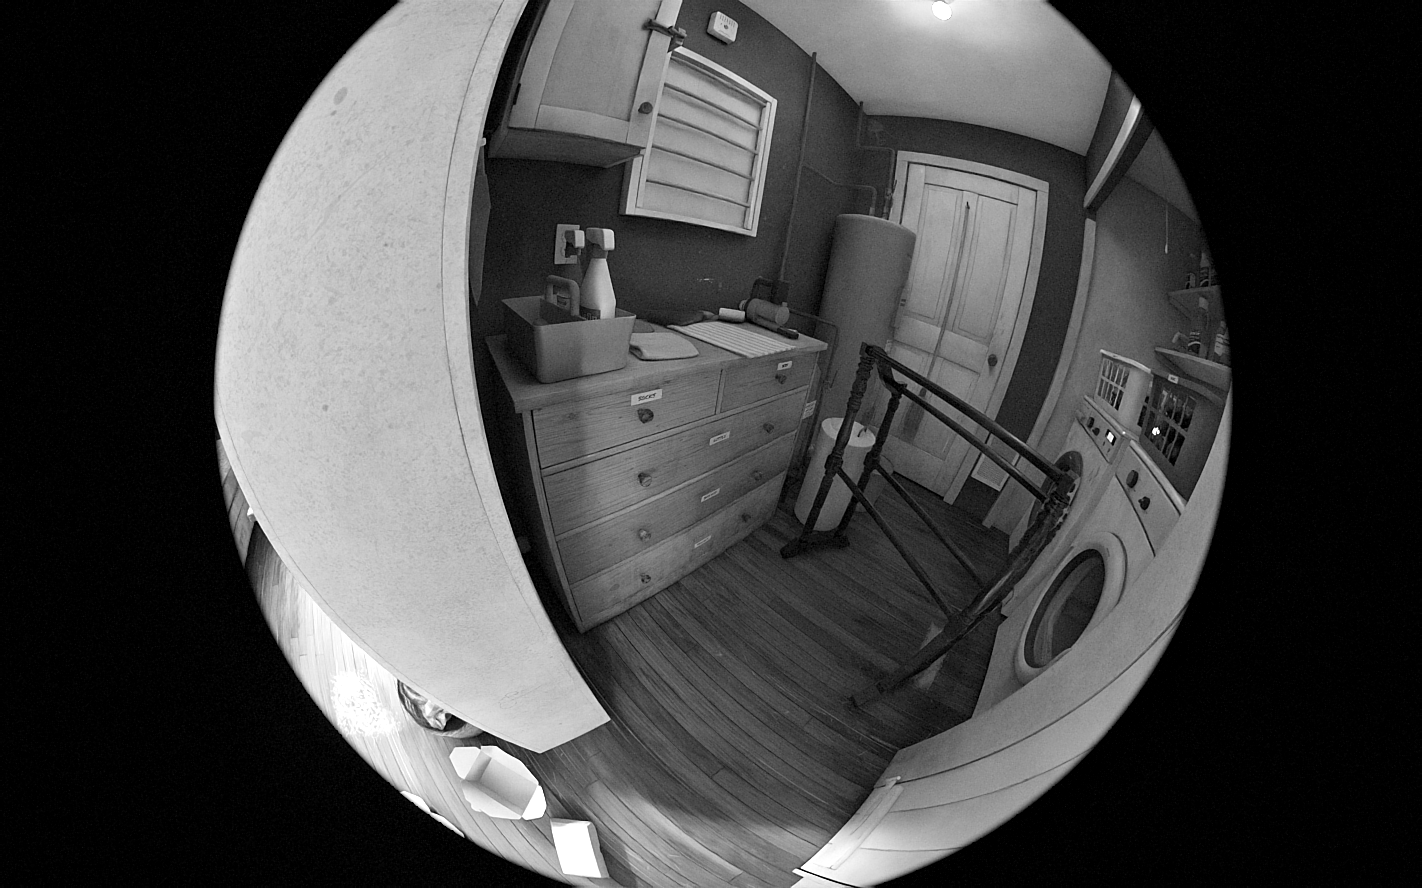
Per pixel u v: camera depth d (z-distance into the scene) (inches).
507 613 10.48
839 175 62.32
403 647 6.45
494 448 34.80
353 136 2.18
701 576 46.02
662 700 27.28
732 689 29.81
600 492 27.80
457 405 7.20
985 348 57.74
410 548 6.76
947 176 53.11
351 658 12.44
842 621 40.04
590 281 23.24
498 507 9.09
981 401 60.37
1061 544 29.33
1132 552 11.40
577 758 17.78
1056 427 47.17
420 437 6.55
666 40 19.37
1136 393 21.15
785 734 24.20
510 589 10.32
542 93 16.31
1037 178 37.56
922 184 58.05
